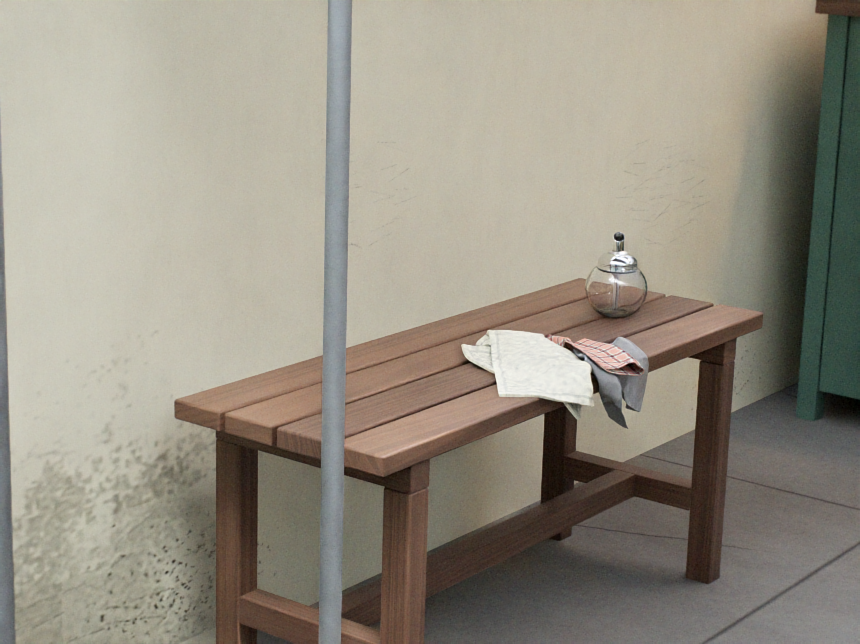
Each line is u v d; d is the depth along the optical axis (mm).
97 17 2368
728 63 3735
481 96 3071
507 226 3199
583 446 3536
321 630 2191
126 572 2587
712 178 3765
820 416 3993
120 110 2427
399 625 2390
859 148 3799
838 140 3825
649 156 3547
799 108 4028
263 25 2619
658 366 2780
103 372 2484
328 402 2119
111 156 2429
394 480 2350
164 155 2506
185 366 2611
